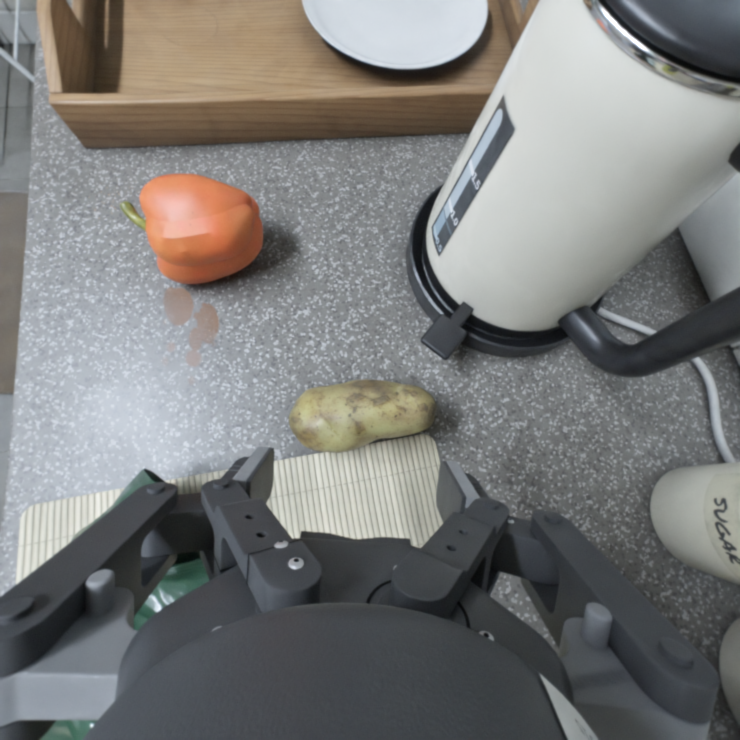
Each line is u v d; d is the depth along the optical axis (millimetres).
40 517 267
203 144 366
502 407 314
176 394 299
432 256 302
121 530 95
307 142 375
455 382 317
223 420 296
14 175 1372
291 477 285
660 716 69
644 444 314
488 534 99
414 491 289
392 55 391
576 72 153
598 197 179
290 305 326
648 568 287
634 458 310
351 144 378
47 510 268
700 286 360
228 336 315
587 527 292
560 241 208
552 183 185
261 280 331
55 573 79
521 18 403
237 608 75
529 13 382
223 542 100
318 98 335
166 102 322
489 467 300
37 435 284
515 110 185
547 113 169
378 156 376
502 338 314
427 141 386
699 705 67
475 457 301
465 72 403
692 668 70
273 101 332
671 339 204
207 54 385
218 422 295
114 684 67
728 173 168
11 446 281
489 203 222
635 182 168
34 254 323
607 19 137
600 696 70
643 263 363
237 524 94
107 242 331
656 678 70
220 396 301
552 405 318
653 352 216
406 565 80
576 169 174
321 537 103
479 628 75
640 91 142
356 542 101
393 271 342
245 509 101
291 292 330
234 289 327
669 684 68
